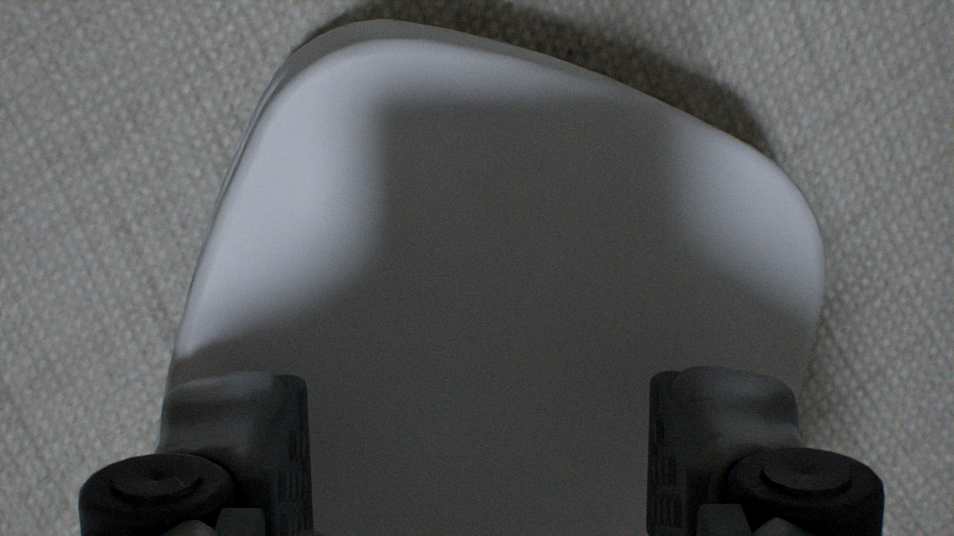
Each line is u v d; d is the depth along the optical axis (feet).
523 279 0.610
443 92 0.594
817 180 0.769
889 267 0.779
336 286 0.604
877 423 0.794
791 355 0.623
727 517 0.476
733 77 0.757
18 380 0.761
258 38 0.740
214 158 0.748
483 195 0.602
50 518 0.774
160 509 0.477
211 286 0.601
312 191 0.597
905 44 0.759
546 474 0.625
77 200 0.746
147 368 0.764
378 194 0.599
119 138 0.742
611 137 0.602
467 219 0.604
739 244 0.614
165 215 0.751
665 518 0.534
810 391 0.788
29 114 0.737
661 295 0.615
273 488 0.507
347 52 0.590
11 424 0.765
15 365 0.760
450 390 0.615
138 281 0.756
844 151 0.768
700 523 0.480
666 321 0.617
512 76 0.595
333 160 0.596
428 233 0.603
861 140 0.767
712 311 0.618
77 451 0.769
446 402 0.616
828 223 0.774
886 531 0.804
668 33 0.751
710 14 0.751
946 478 0.801
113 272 0.754
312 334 0.607
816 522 0.472
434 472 0.621
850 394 0.790
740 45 0.755
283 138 0.593
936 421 0.795
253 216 0.597
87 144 0.741
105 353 0.762
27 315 0.756
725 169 0.608
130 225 0.750
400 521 0.624
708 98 0.758
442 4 0.741
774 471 0.490
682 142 0.604
